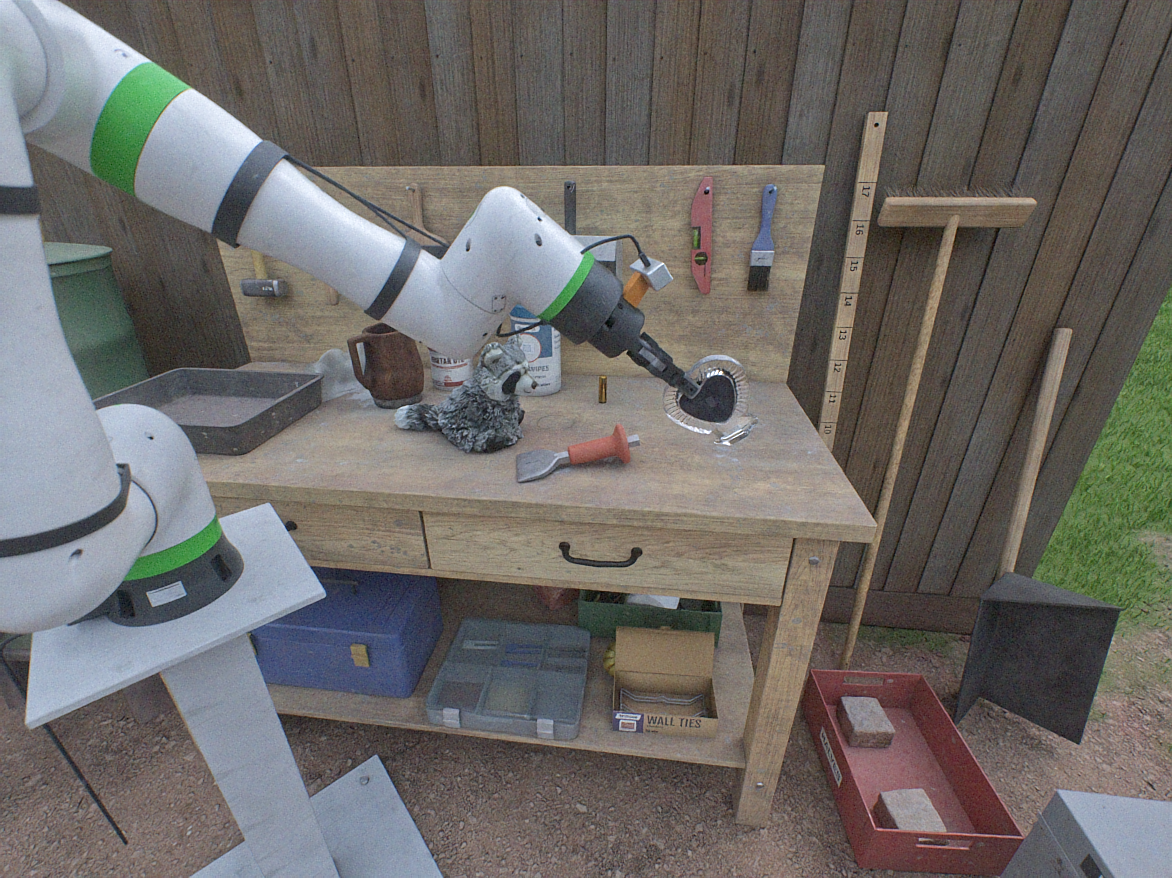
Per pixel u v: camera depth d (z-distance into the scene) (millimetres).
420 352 1442
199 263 1502
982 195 1157
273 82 1275
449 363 1270
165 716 1470
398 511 946
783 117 1184
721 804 1263
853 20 1092
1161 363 4311
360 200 629
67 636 638
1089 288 1255
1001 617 1455
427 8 1173
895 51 1110
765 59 1140
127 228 1484
